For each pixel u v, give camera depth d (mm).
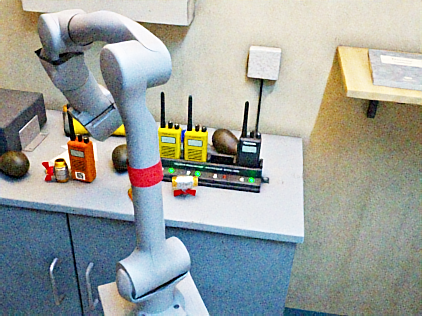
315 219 1585
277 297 1177
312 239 1634
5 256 1227
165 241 748
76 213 1092
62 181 1153
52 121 1417
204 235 1097
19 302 1323
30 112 1289
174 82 1382
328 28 1241
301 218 1092
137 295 729
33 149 1273
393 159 1425
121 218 1082
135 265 730
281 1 1220
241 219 1077
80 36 675
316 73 1311
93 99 885
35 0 1202
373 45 1250
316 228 1605
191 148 1176
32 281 1266
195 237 1104
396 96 1002
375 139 1397
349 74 1082
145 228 707
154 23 1295
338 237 1614
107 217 1086
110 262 1187
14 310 1345
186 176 1109
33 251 1203
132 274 721
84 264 1204
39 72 1423
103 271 1209
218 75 1353
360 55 1199
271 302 1189
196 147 1172
